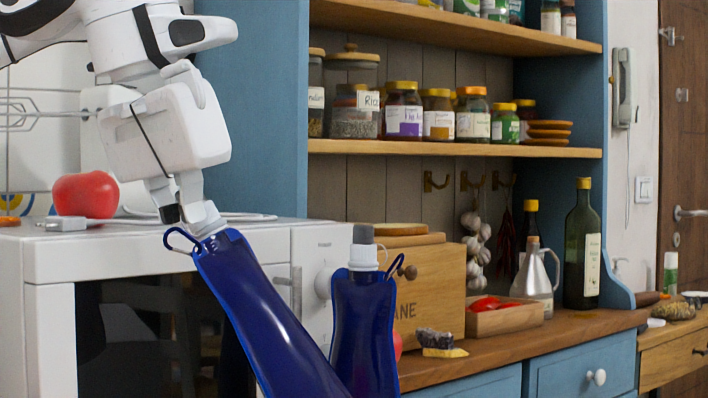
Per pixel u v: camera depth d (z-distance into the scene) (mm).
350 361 1102
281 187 1428
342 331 1114
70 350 950
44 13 822
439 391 1513
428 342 1568
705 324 2391
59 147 1396
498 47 2014
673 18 2951
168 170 827
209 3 1534
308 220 1270
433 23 1675
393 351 1091
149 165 857
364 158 1864
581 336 1816
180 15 823
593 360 1879
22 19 825
